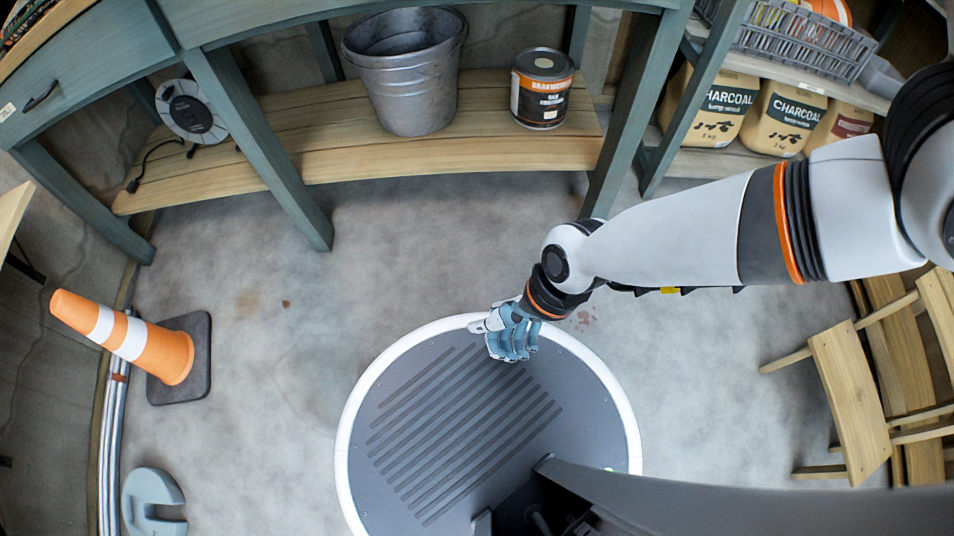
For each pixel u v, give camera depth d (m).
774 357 0.876
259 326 0.908
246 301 0.939
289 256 1.003
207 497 0.695
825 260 0.148
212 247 1.018
